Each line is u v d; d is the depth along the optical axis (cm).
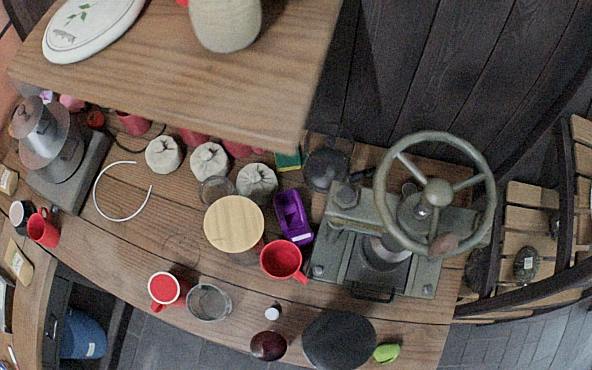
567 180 43.7
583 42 39.9
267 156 87.5
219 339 63.5
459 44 54.4
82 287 123.9
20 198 79.7
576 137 46.9
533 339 108.8
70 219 77.6
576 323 101.2
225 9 32.5
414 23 54.4
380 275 67.8
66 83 37.1
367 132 85.7
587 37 38.5
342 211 51.8
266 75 36.3
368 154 87.1
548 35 43.7
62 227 76.1
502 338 115.9
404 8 52.5
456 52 56.1
